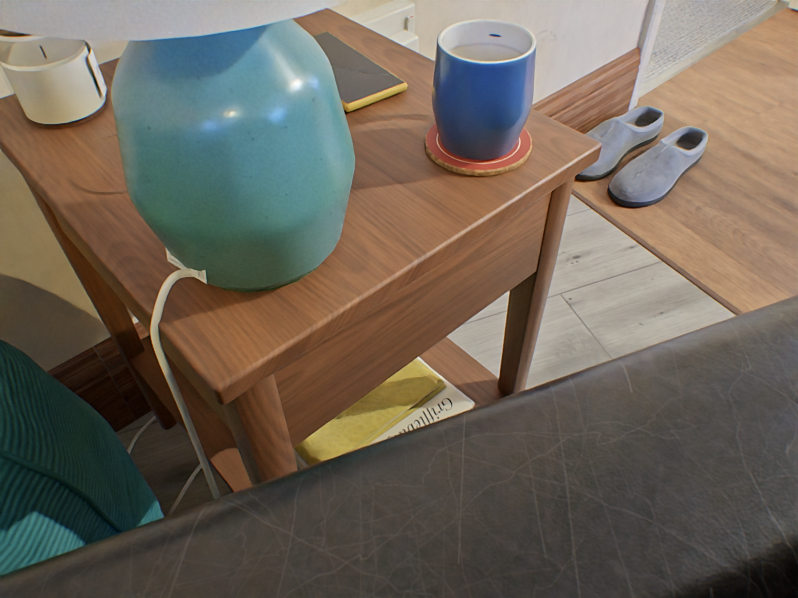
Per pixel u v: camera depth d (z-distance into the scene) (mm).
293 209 401
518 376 812
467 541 195
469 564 191
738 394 230
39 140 603
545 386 239
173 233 406
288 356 437
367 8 946
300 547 195
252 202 387
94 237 508
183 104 355
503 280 633
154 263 487
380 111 628
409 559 192
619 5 1396
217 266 427
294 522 200
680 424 222
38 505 488
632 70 1556
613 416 225
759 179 1462
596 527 198
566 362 1118
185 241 409
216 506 208
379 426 790
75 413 607
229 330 440
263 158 374
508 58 557
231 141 363
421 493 206
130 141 381
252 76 359
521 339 758
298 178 393
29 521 477
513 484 208
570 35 1332
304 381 494
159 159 374
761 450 215
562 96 1420
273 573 190
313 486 209
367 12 942
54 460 512
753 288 1232
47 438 519
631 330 1166
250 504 206
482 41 554
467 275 578
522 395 236
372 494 206
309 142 389
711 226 1355
